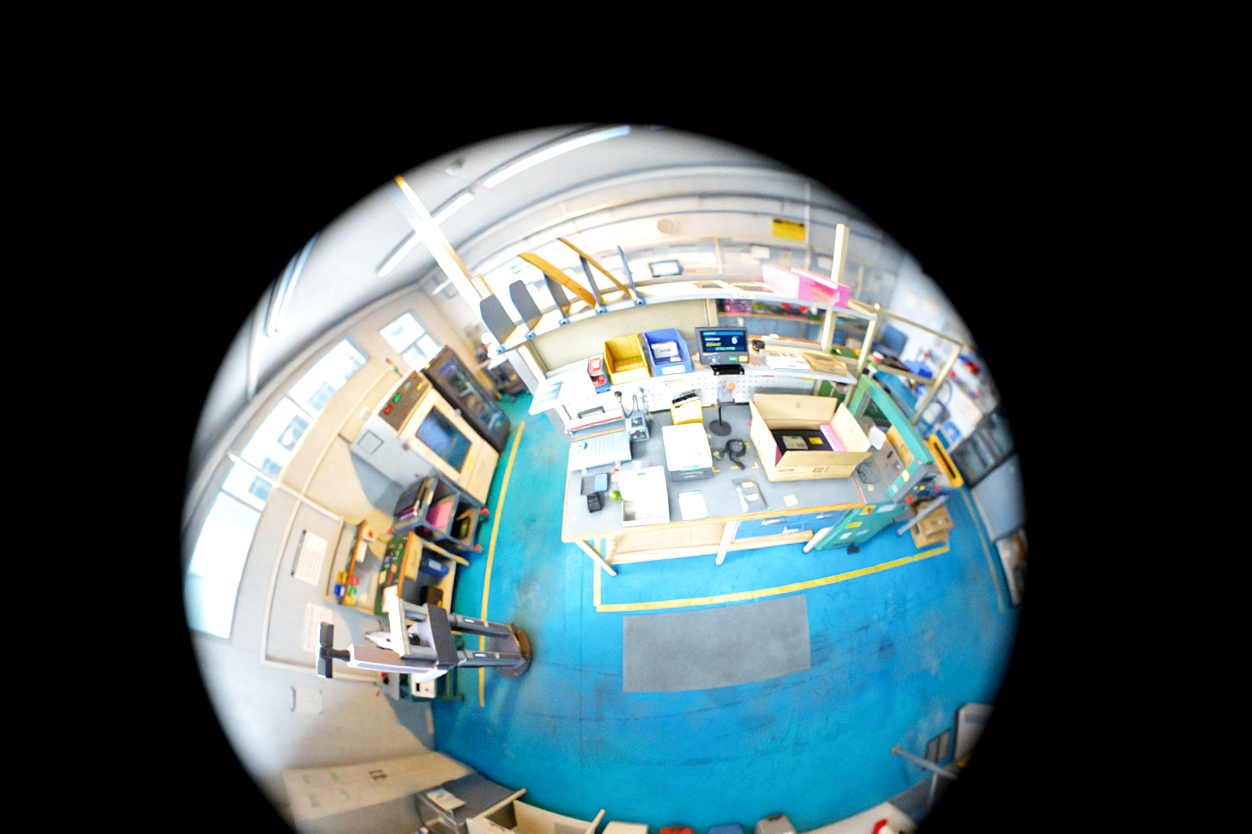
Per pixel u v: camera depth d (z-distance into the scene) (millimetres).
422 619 1165
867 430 837
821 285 293
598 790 1309
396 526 1938
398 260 651
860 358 589
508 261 1635
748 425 1126
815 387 870
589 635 1856
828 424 872
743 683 1372
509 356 922
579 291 532
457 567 2573
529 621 2051
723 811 942
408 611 1053
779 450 947
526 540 2371
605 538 2116
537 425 3053
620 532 1129
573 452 1338
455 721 1876
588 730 1561
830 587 1359
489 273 1771
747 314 1908
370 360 1374
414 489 1815
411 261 834
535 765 1520
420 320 1856
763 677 1334
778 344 738
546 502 2465
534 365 984
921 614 832
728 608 1608
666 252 1608
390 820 506
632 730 1477
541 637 1965
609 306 547
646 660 1658
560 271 501
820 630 1286
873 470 773
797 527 1097
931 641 683
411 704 1777
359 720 1098
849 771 657
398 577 1624
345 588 1241
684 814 1028
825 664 1173
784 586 1514
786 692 1223
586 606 1950
